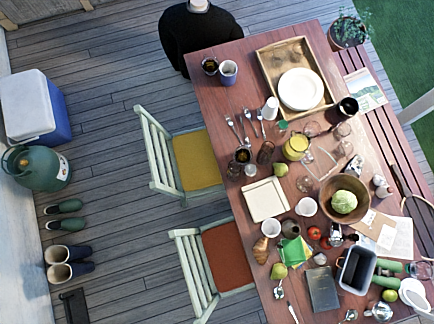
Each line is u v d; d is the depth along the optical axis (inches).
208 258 71.89
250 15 108.87
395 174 77.64
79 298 87.27
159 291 88.26
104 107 100.74
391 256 62.70
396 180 77.89
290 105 67.53
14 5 98.08
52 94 92.55
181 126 99.45
